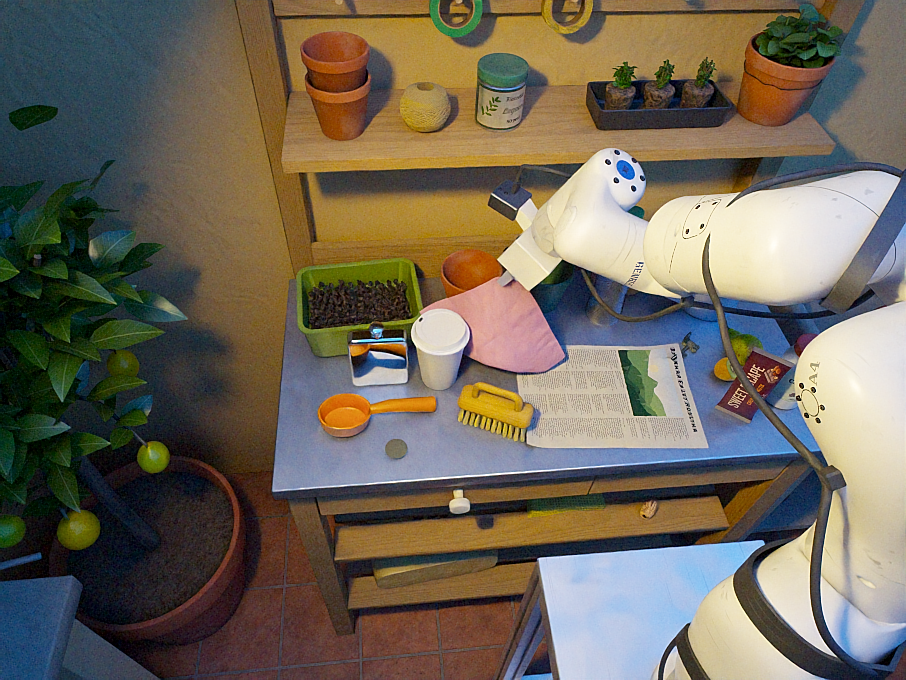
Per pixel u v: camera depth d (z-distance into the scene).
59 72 0.938
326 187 1.140
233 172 1.097
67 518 0.951
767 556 0.485
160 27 0.903
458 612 1.651
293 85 0.988
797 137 0.942
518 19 0.944
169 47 0.926
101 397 0.830
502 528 1.281
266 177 1.112
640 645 0.806
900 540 0.377
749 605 0.435
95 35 0.903
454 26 0.870
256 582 1.685
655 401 1.064
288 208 1.102
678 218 0.521
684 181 1.210
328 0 0.871
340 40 0.859
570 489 1.080
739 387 0.991
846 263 0.428
